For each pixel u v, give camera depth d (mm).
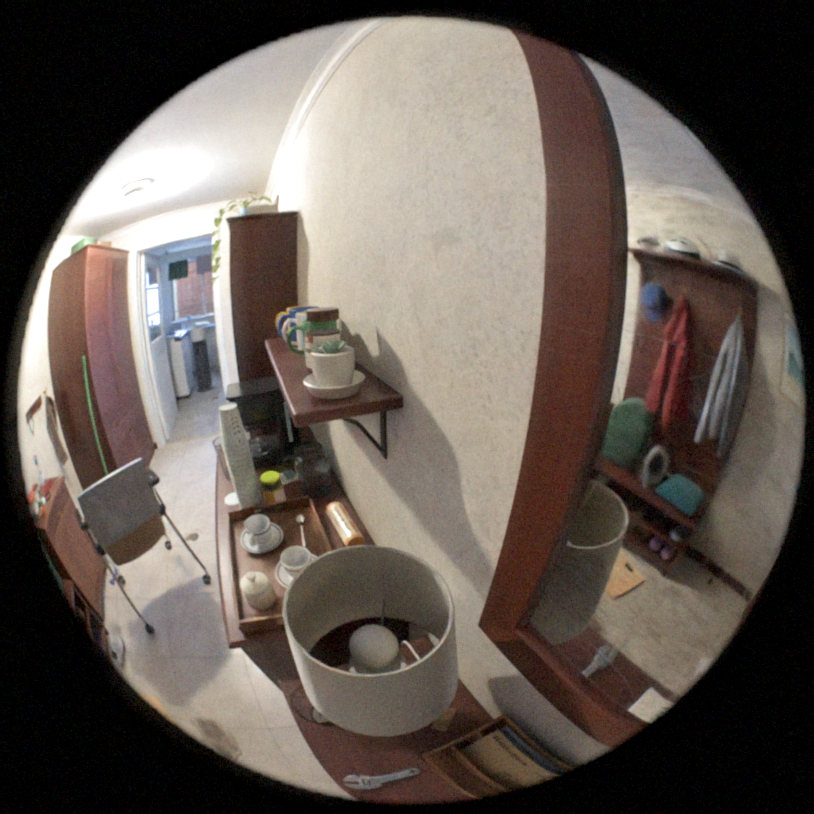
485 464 364
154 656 854
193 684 816
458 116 264
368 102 441
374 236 521
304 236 1058
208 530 1871
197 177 1433
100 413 1515
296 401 493
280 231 1154
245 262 1137
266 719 782
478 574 409
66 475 1281
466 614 456
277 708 861
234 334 1226
